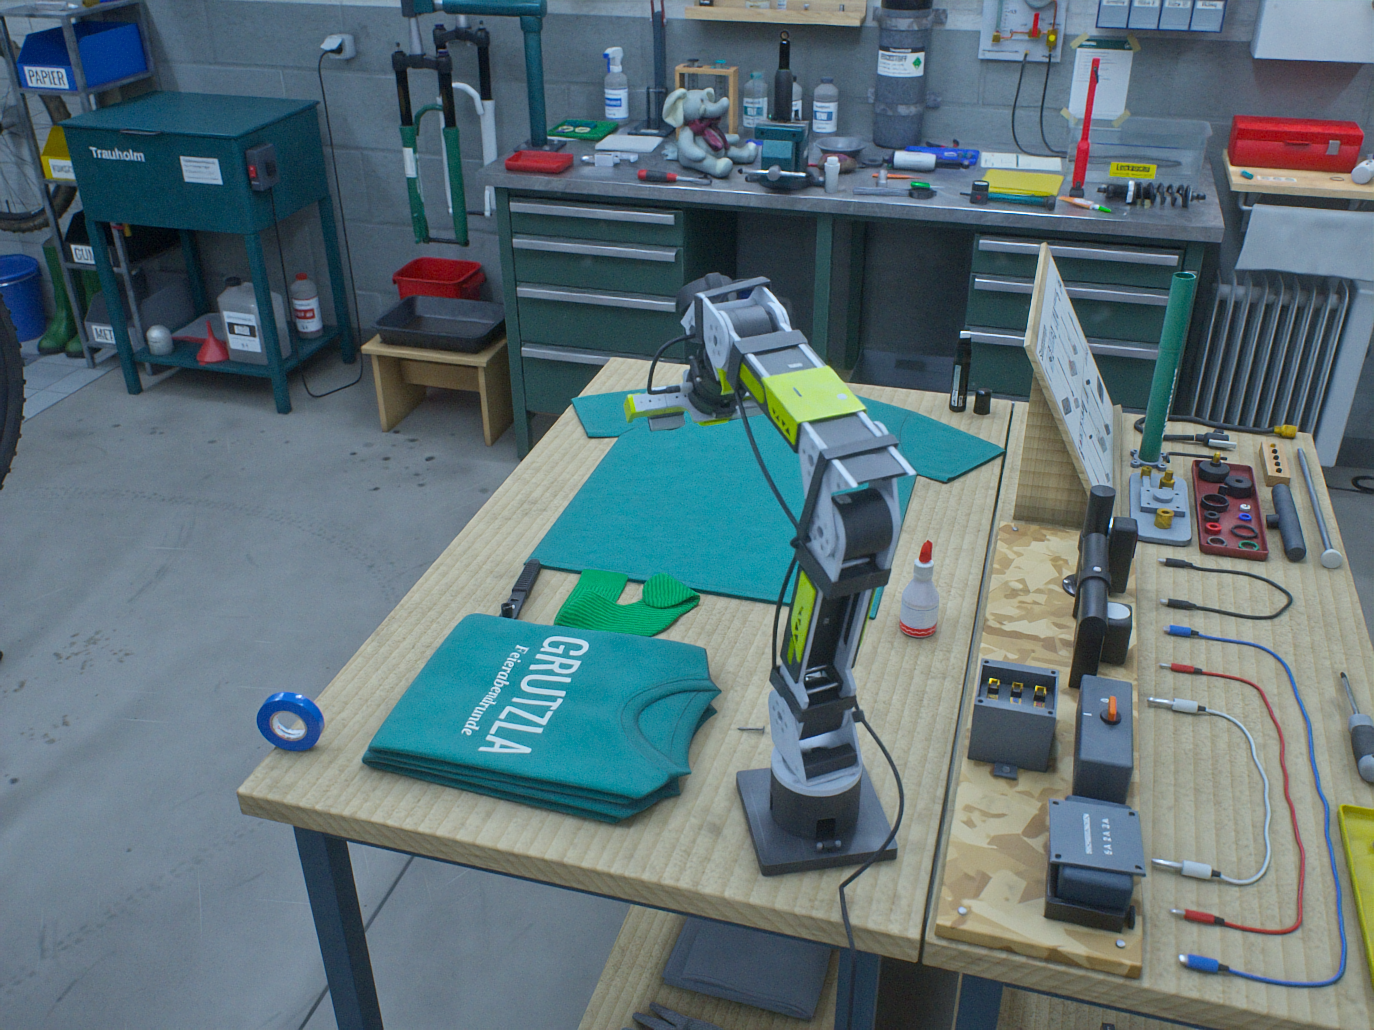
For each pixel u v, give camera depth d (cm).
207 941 230.3
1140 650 160.6
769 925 126.1
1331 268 325.0
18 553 346.3
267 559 342.7
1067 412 180.5
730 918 127.2
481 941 229.9
